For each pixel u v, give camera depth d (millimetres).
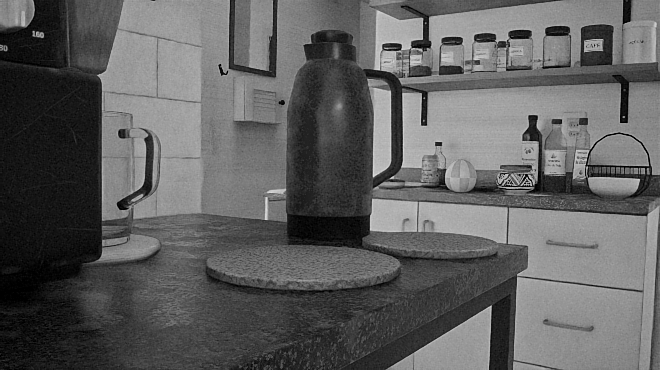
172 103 981
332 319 372
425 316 466
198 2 1018
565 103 2008
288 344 321
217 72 3310
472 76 1939
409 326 442
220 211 3380
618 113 1912
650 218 1592
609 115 1928
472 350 1799
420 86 2137
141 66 925
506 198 1712
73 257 402
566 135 1997
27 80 367
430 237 706
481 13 2167
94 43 564
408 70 2226
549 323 1628
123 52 895
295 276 461
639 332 1527
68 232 397
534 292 1685
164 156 972
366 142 750
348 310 395
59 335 325
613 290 1562
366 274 474
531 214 1683
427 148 2313
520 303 1709
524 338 1705
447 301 503
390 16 2386
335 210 731
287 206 768
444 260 597
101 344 312
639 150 1879
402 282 488
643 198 1708
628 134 1780
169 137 979
